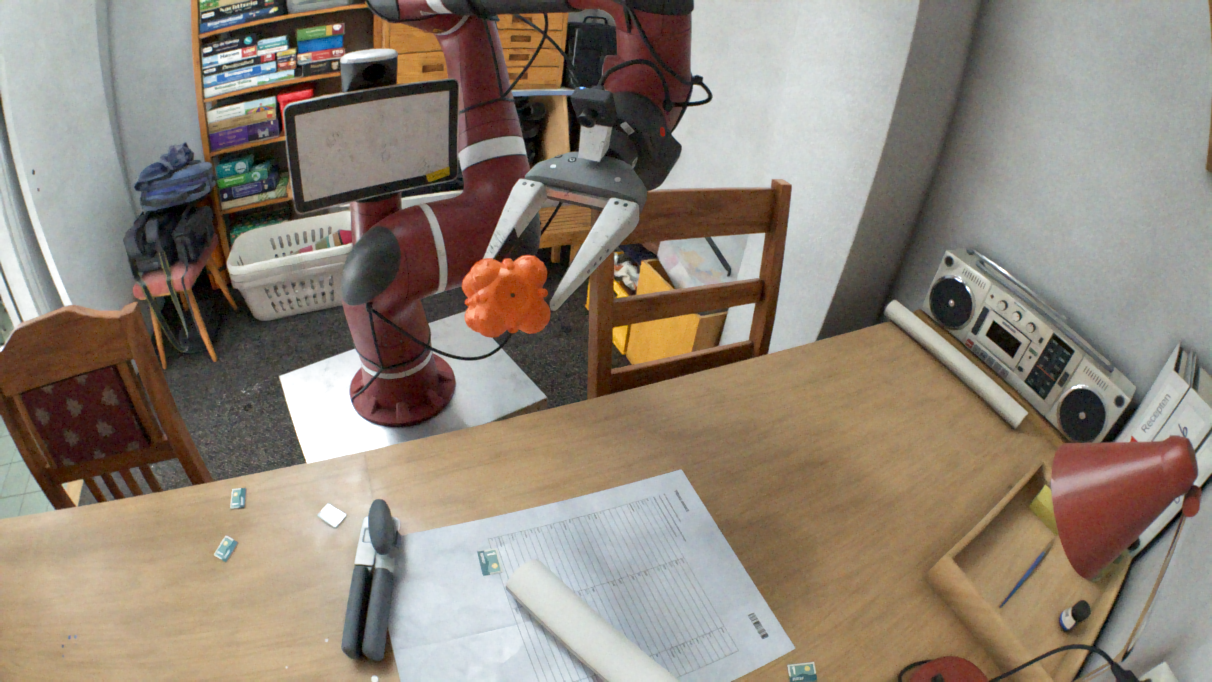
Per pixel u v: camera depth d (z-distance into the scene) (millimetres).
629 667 441
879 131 981
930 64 891
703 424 796
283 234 2103
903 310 1094
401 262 657
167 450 634
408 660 450
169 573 435
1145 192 629
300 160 578
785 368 933
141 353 543
